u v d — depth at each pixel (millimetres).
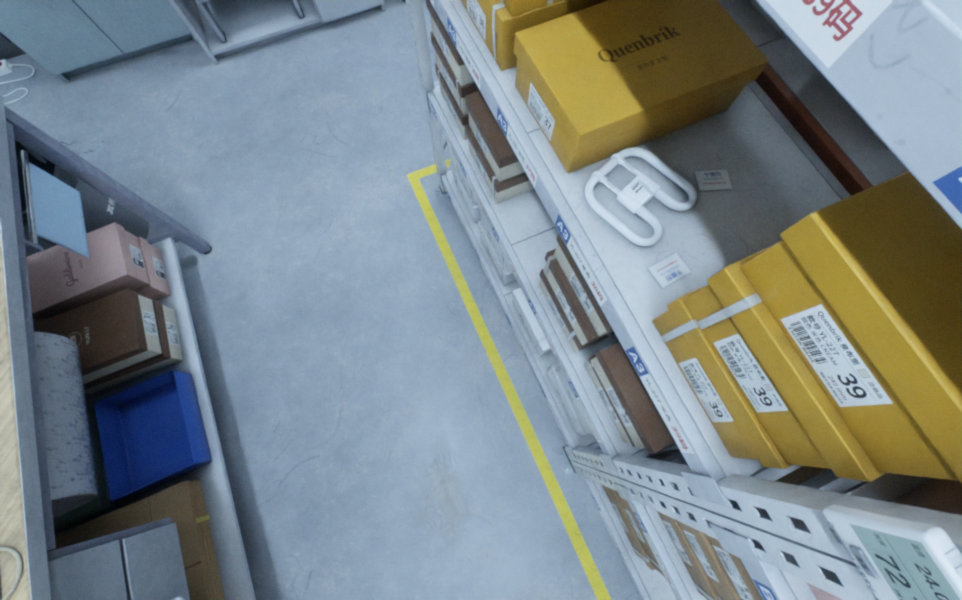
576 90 558
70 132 1843
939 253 275
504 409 1455
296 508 1362
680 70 568
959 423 248
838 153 636
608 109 548
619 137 593
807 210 605
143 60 1971
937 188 183
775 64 692
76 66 1868
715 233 595
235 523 1197
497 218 1078
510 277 1400
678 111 598
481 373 1495
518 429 1434
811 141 660
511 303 1442
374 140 1817
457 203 1569
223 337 1544
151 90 1914
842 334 302
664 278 570
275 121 1853
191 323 1392
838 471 344
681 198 613
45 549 650
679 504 618
